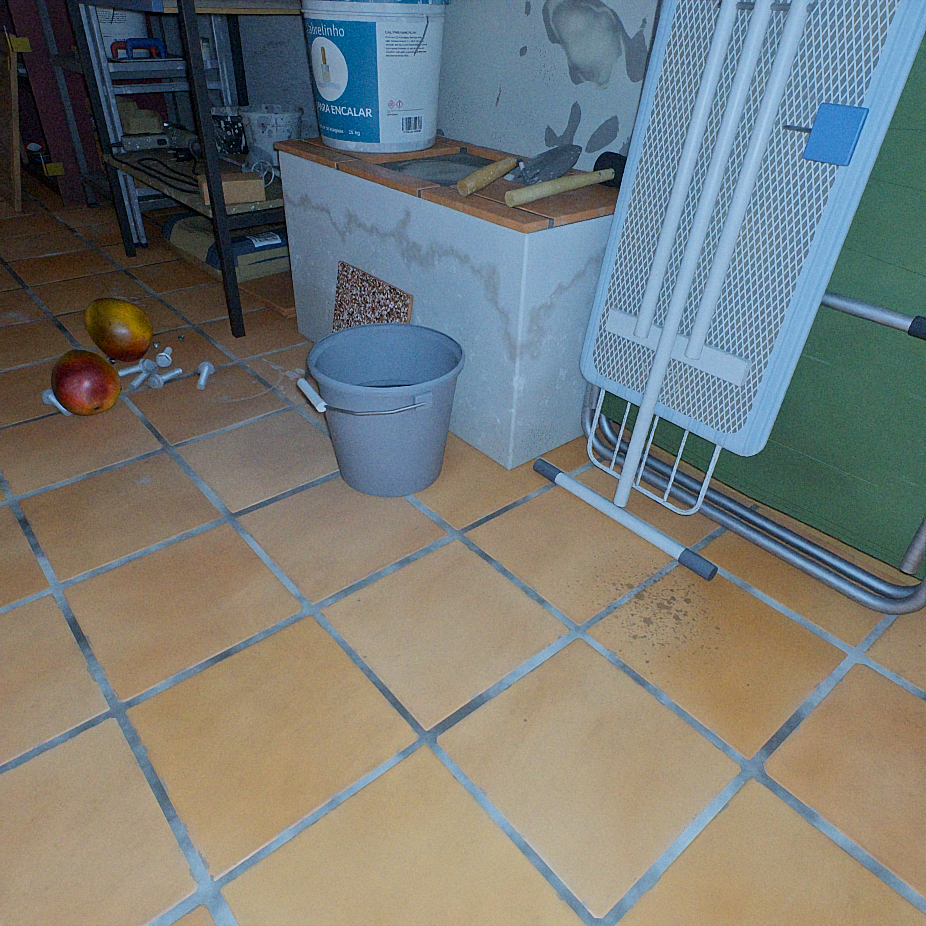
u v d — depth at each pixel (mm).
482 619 967
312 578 1024
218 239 1584
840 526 1006
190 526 1114
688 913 664
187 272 2089
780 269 899
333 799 748
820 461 998
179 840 707
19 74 2818
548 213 1075
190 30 1360
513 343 1139
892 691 886
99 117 1968
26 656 892
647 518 1167
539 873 690
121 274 2058
